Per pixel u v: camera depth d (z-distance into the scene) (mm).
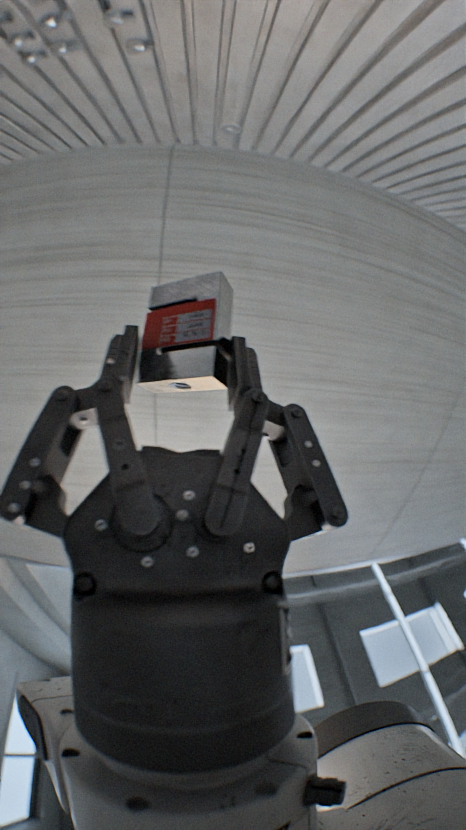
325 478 111
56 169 426
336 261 614
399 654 3862
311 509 110
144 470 91
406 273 634
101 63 124
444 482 1099
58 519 85
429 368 789
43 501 87
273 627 62
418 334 728
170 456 102
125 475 88
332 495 107
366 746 70
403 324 709
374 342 730
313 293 652
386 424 878
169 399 755
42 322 607
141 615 54
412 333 725
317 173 500
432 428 918
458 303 683
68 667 2282
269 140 312
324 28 77
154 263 582
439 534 1359
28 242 503
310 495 105
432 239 583
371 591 5107
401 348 746
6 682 1430
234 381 136
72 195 469
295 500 111
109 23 68
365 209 547
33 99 153
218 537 85
